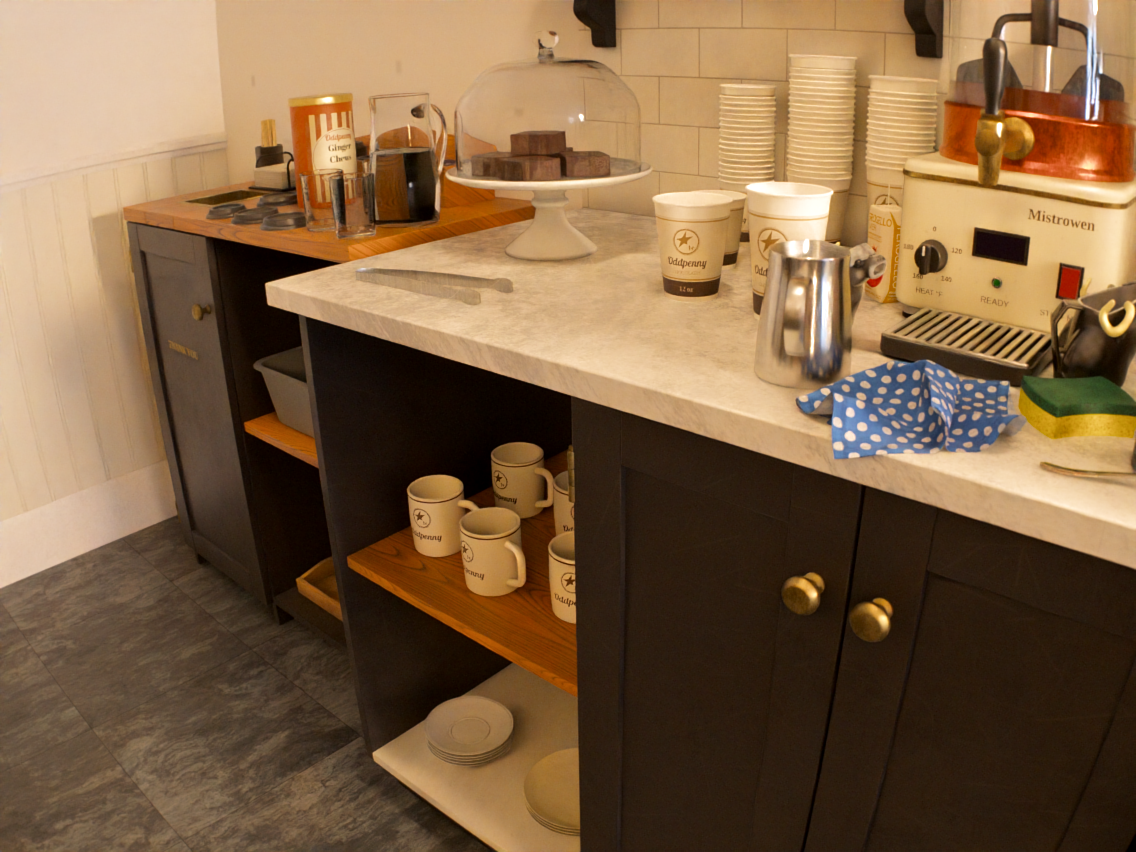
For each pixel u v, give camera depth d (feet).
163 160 7.353
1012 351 2.733
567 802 4.409
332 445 4.182
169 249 5.882
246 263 5.727
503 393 4.966
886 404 2.316
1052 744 2.080
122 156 7.007
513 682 5.434
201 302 5.753
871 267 2.608
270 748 5.401
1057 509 1.839
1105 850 1.996
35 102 6.329
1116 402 2.123
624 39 4.645
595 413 2.803
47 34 6.223
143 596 6.973
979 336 2.679
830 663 2.477
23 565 7.142
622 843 3.468
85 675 5.986
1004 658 2.123
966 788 2.300
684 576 2.796
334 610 6.272
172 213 5.781
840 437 2.159
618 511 2.866
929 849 2.443
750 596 2.640
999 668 2.140
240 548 6.588
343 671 6.143
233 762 5.266
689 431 2.577
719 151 4.111
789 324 2.310
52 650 6.235
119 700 5.756
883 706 2.392
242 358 5.881
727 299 3.352
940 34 3.510
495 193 5.685
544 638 3.770
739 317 3.138
